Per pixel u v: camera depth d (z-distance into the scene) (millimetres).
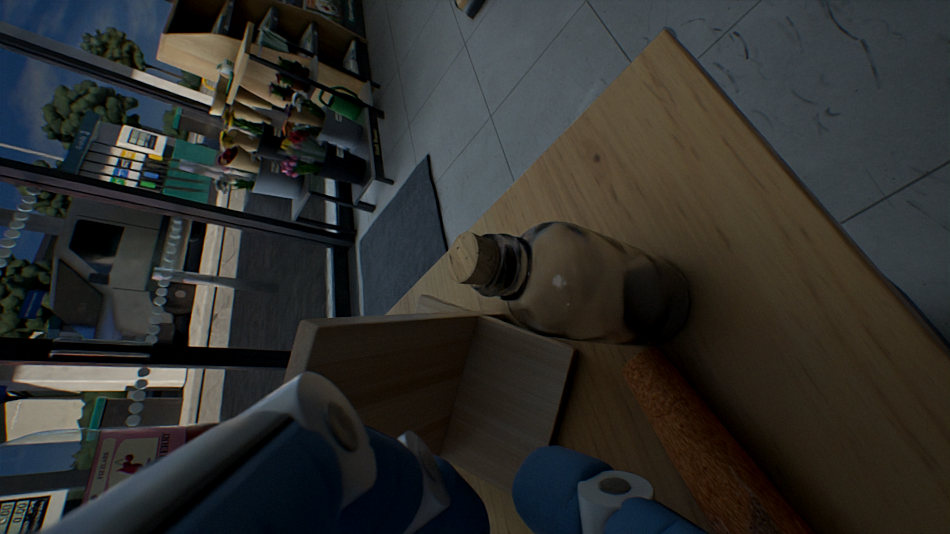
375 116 2885
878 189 852
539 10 1841
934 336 127
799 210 151
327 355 137
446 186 2128
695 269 175
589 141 233
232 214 2446
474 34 2232
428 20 2725
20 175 1941
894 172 838
